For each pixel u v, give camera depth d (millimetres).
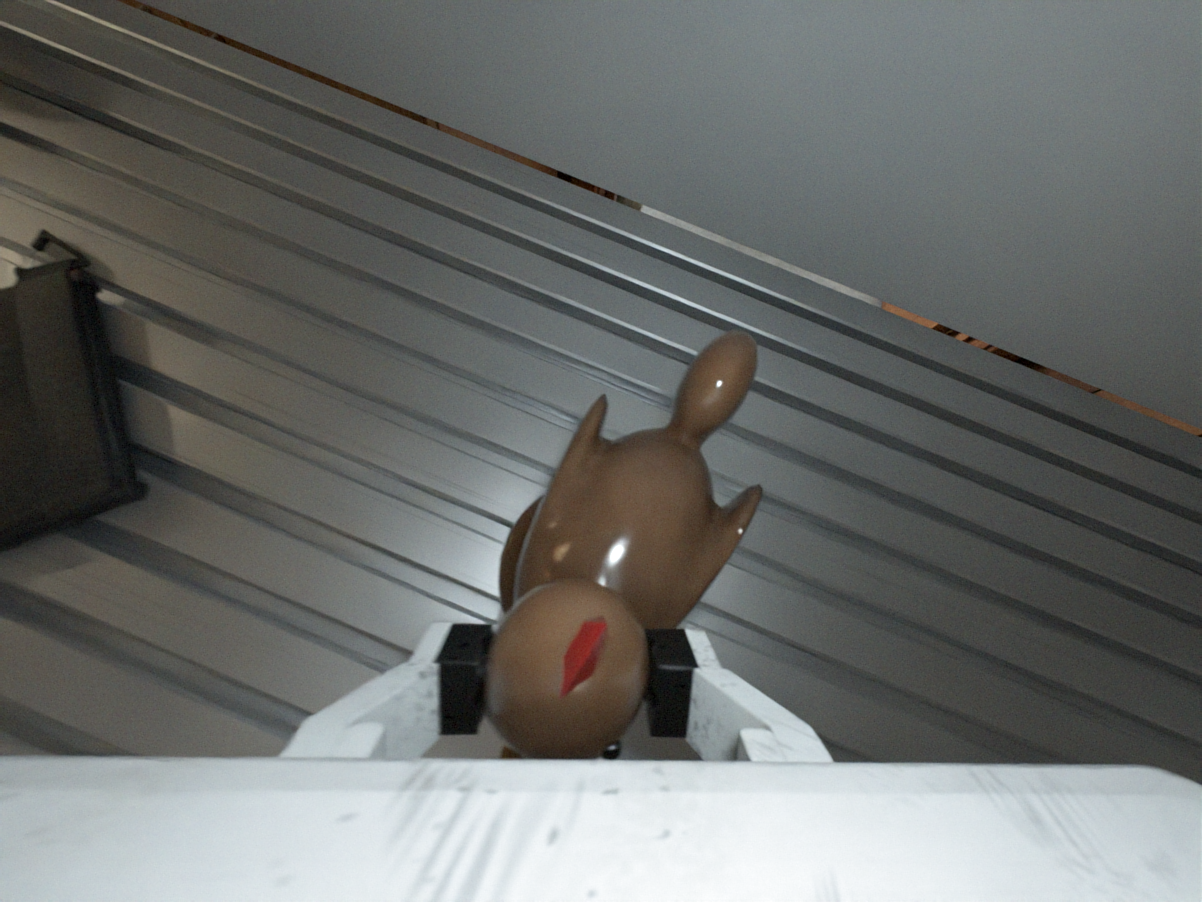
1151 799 61
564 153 275
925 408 266
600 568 123
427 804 56
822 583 214
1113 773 66
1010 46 169
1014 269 237
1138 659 232
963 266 246
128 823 52
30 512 173
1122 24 155
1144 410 742
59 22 279
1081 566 235
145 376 219
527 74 243
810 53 192
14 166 238
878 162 218
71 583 175
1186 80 161
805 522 236
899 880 50
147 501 189
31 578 174
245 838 51
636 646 93
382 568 202
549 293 254
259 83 282
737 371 135
